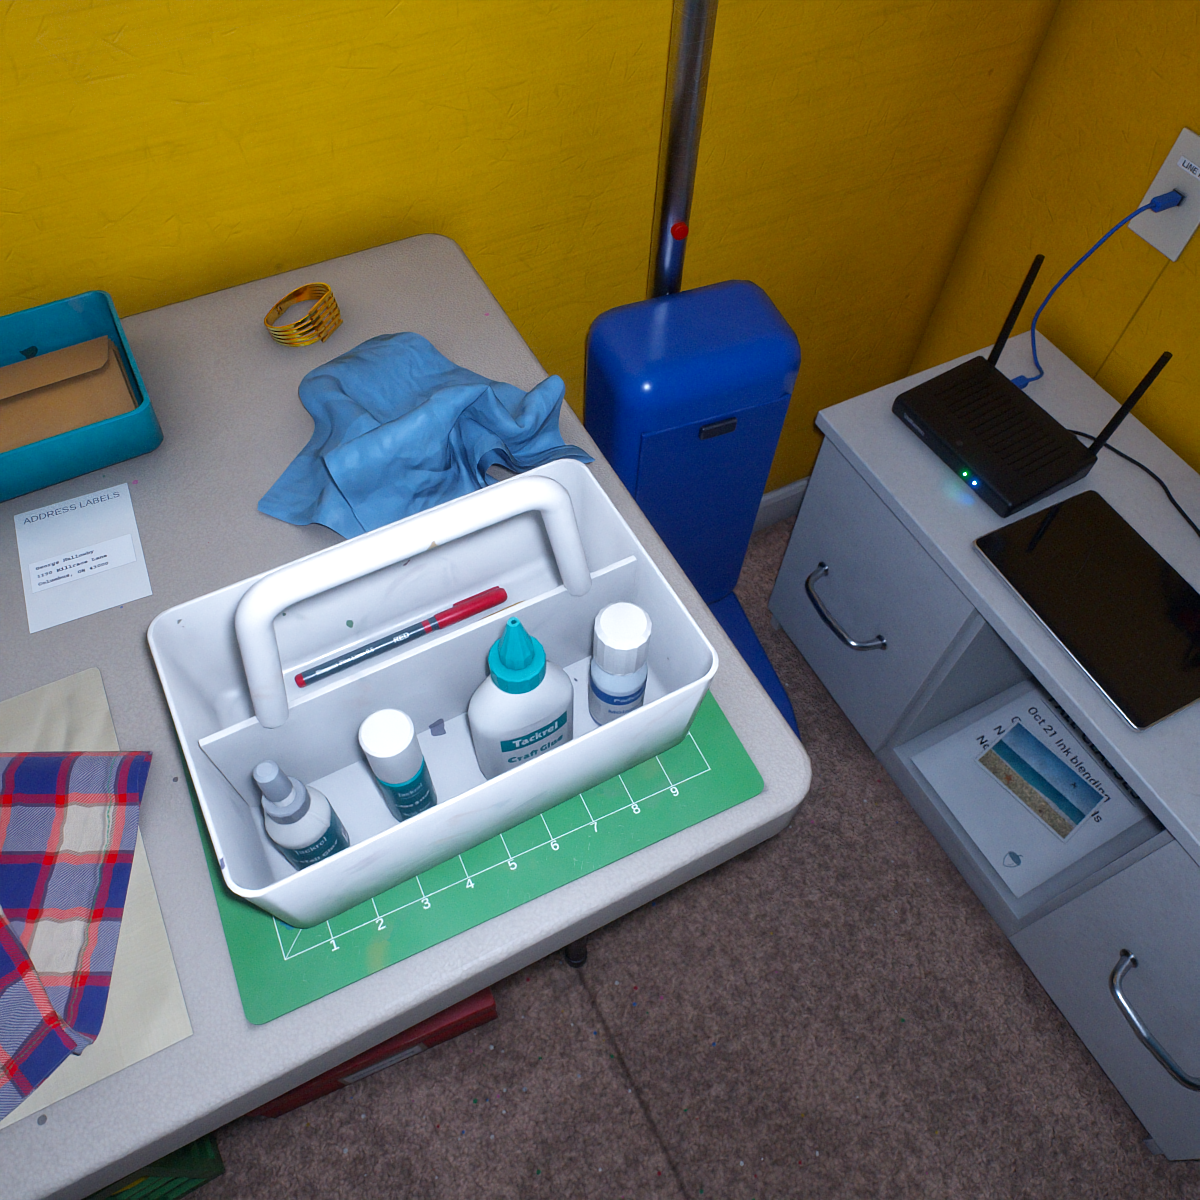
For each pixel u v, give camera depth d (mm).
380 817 512
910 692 1141
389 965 473
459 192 822
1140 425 1070
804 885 1245
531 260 919
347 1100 1088
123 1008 459
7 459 601
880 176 1062
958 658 1059
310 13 655
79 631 578
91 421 655
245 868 439
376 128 742
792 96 914
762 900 1232
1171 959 897
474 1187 1044
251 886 434
